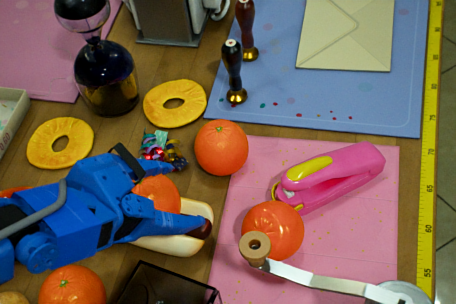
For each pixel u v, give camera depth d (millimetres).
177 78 812
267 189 691
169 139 750
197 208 634
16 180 735
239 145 674
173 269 643
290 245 595
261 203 613
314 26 834
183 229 536
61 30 886
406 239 638
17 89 793
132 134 761
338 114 742
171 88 791
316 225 657
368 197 672
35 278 654
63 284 577
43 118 791
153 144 741
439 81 762
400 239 638
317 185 656
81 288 577
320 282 484
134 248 663
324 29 829
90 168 502
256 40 835
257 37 838
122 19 894
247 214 612
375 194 673
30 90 819
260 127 747
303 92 769
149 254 656
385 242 637
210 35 855
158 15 819
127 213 491
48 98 807
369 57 789
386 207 662
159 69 825
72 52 856
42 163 739
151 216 503
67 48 862
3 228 438
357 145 668
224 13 857
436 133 715
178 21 819
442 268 1591
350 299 604
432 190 669
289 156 716
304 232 617
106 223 471
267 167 709
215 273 635
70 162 736
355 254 632
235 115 758
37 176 735
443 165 1779
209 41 848
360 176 661
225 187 699
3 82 833
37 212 443
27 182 732
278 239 591
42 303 580
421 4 842
